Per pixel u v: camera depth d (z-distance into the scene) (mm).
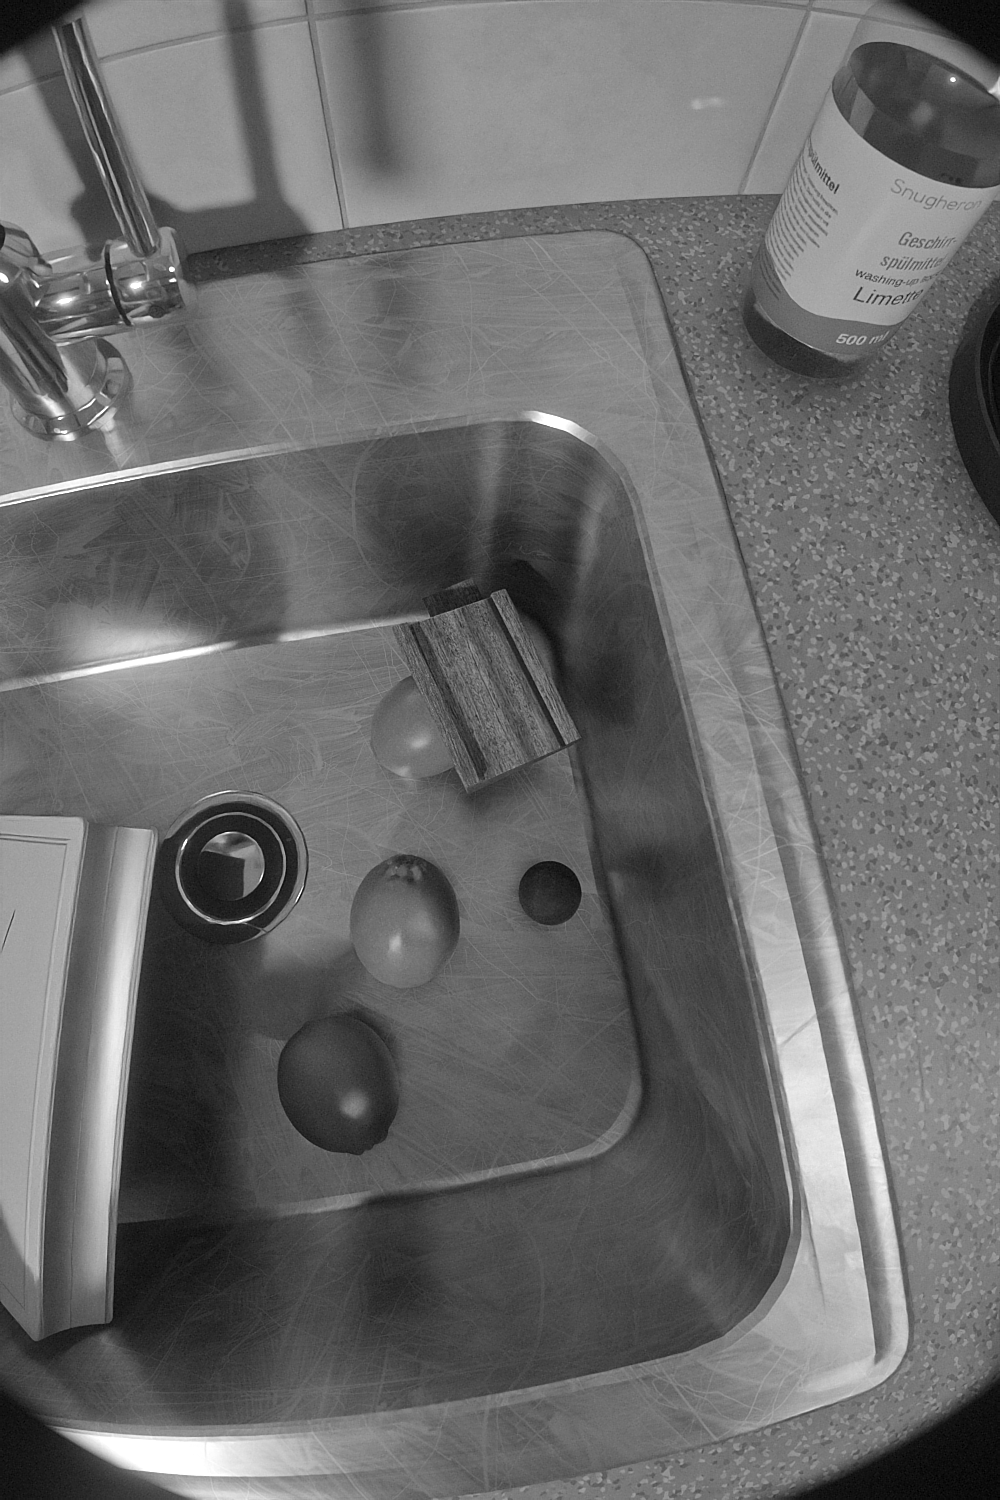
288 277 311
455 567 416
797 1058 247
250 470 302
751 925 257
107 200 280
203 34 222
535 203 328
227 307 308
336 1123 341
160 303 246
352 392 300
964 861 267
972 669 284
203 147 268
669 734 294
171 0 204
